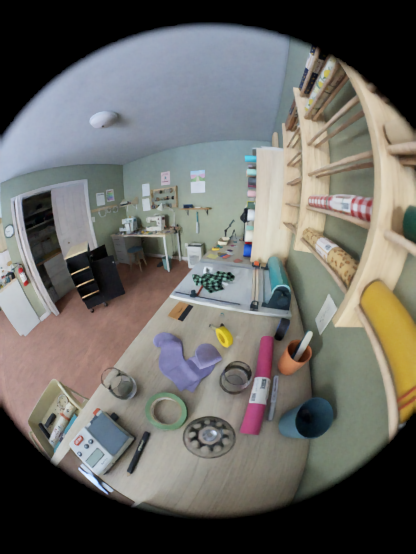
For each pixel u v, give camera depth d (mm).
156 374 337
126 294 2083
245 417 209
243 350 418
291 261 809
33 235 1152
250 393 287
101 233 2491
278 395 266
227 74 324
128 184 2663
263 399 236
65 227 1640
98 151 1306
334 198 202
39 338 921
